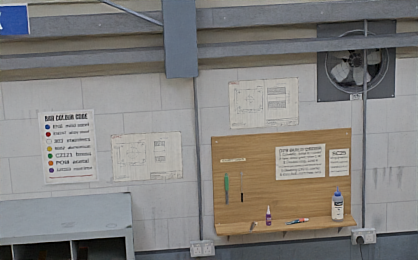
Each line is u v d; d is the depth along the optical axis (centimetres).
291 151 534.6
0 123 515.3
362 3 508.4
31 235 476.3
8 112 514.0
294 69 523.2
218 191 537.3
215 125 528.0
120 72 516.6
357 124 536.4
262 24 506.3
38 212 507.4
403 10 511.9
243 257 553.4
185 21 493.0
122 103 518.9
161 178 533.5
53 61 499.2
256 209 542.8
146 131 525.0
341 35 517.9
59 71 511.0
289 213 545.7
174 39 495.2
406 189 551.2
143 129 524.5
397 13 512.0
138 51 502.2
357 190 548.2
